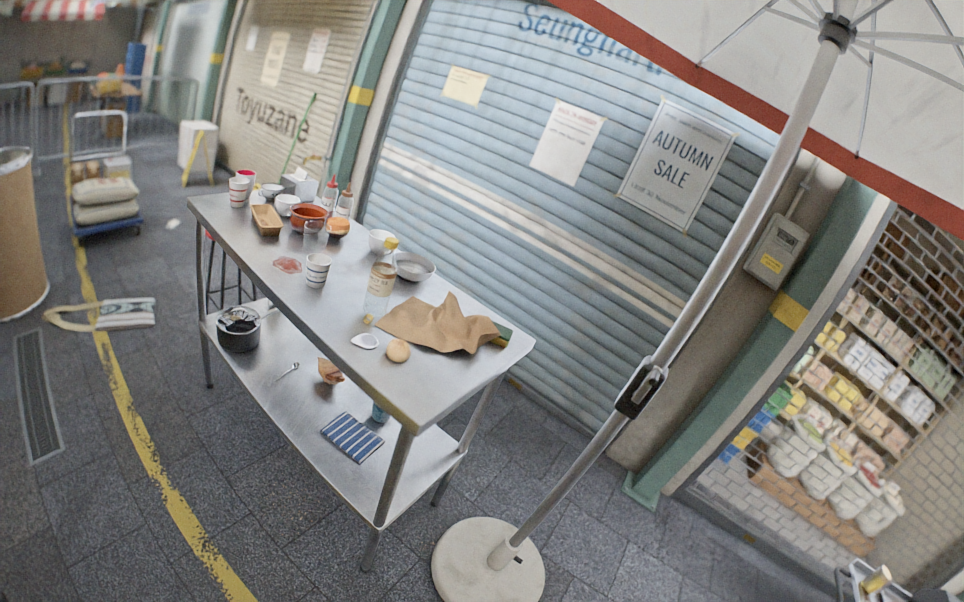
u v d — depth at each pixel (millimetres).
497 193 2286
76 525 774
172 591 841
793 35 809
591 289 2188
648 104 1711
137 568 823
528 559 1483
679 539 1939
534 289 2361
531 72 1947
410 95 2375
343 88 2606
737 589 1706
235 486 1295
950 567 1223
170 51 4472
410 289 1171
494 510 1741
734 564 1870
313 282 968
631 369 2191
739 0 813
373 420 1400
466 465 1914
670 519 2058
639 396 851
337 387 1459
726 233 1720
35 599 475
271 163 3383
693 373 1952
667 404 2075
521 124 2075
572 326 2316
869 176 1061
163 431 1297
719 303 1786
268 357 1423
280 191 1324
